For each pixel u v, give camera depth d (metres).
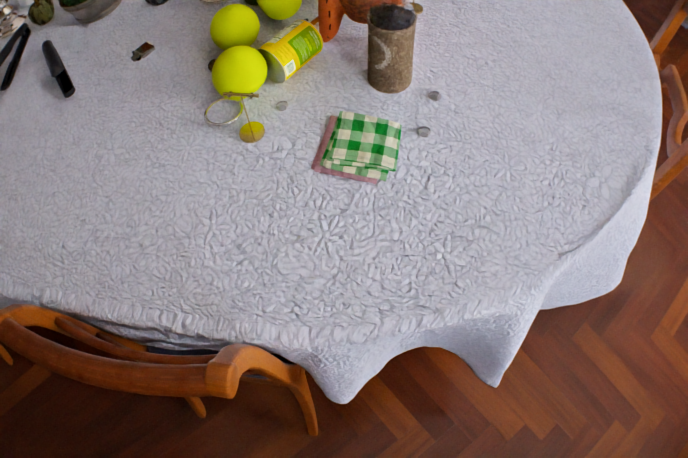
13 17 0.998
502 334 0.692
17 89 0.880
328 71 0.815
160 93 0.817
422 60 0.822
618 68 0.815
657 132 0.731
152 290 0.628
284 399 1.257
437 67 0.812
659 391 1.180
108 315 0.614
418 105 0.769
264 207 0.686
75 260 0.655
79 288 0.632
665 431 1.115
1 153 0.785
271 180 0.709
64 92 0.818
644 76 0.802
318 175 0.709
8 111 0.846
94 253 0.660
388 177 0.703
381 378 1.276
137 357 0.555
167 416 1.234
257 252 0.651
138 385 0.429
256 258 0.646
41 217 0.699
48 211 0.704
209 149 0.744
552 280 0.630
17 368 1.293
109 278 0.638
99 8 0.938
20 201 0.720
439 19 0.882
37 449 1.162
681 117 0.781
